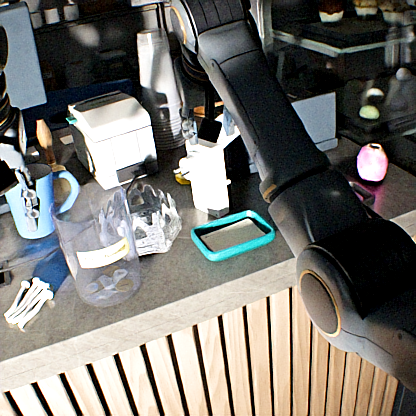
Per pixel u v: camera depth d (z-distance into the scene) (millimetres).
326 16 1202
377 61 3343
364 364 1028
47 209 834
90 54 3229
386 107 1234
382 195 856
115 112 952
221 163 807
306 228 411
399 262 374
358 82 1335
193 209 884
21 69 936
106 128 921
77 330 649
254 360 865
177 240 807
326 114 980
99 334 652
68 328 654
